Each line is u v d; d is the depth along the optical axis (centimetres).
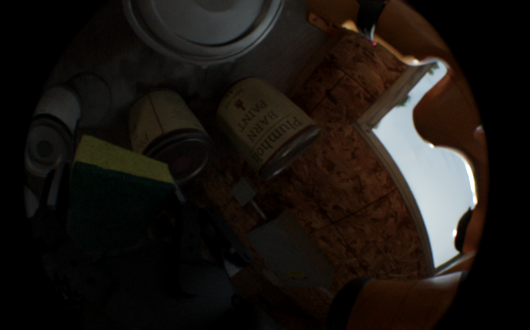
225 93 22.2
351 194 40.0
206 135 14.5
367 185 35.6
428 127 9.9
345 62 26.9
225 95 22.3
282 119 19.4
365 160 34.1
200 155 17.2
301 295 75.6
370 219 37.2
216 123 29.6
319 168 45.1
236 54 7.7
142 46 7.6
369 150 32.4
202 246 175.0
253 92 20.8
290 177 54.0
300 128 19.0
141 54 8.4
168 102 13.2
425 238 27.4
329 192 45.2
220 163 80.9
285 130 19.1
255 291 124.8
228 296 5.1
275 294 98.5
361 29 9.8
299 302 80.6
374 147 30.8
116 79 8.3
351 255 45.0
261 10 5.1
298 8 11.8
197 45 5.4
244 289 145.9
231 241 8.8
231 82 21.8
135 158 6.6
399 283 5.6
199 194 117.4
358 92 28.6
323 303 64.1
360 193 37.8
